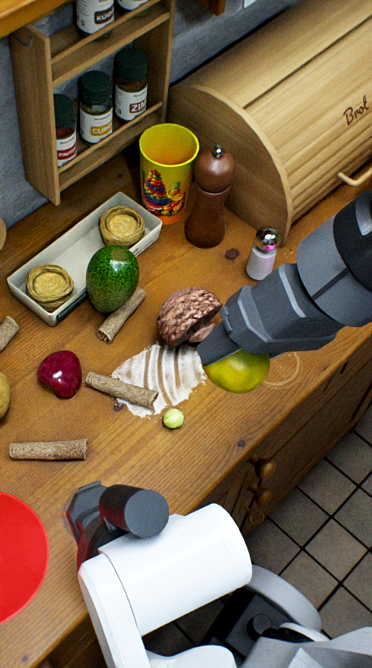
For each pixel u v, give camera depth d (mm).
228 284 1130
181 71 1248
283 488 1692
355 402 1669
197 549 599
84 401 1016
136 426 1002
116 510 611
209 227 1132
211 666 625
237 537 607
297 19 1190
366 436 1987
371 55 1179
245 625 1519
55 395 1018
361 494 1905
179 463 979
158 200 1134
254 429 1011
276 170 1076
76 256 1137
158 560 592
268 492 1306
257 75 1105
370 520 1872
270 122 1088
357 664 939
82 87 1043
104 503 655
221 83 1097
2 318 1074
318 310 658
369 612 1761
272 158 1069
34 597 884
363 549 1834
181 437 998
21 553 871
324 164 1149
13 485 950
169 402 1023
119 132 1105
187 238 1170
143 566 589
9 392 964
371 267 573
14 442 979
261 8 1308
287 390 1044
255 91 1088
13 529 872
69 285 1078
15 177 1106
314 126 1121
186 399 1027
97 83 1044
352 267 583
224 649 643
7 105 1004
